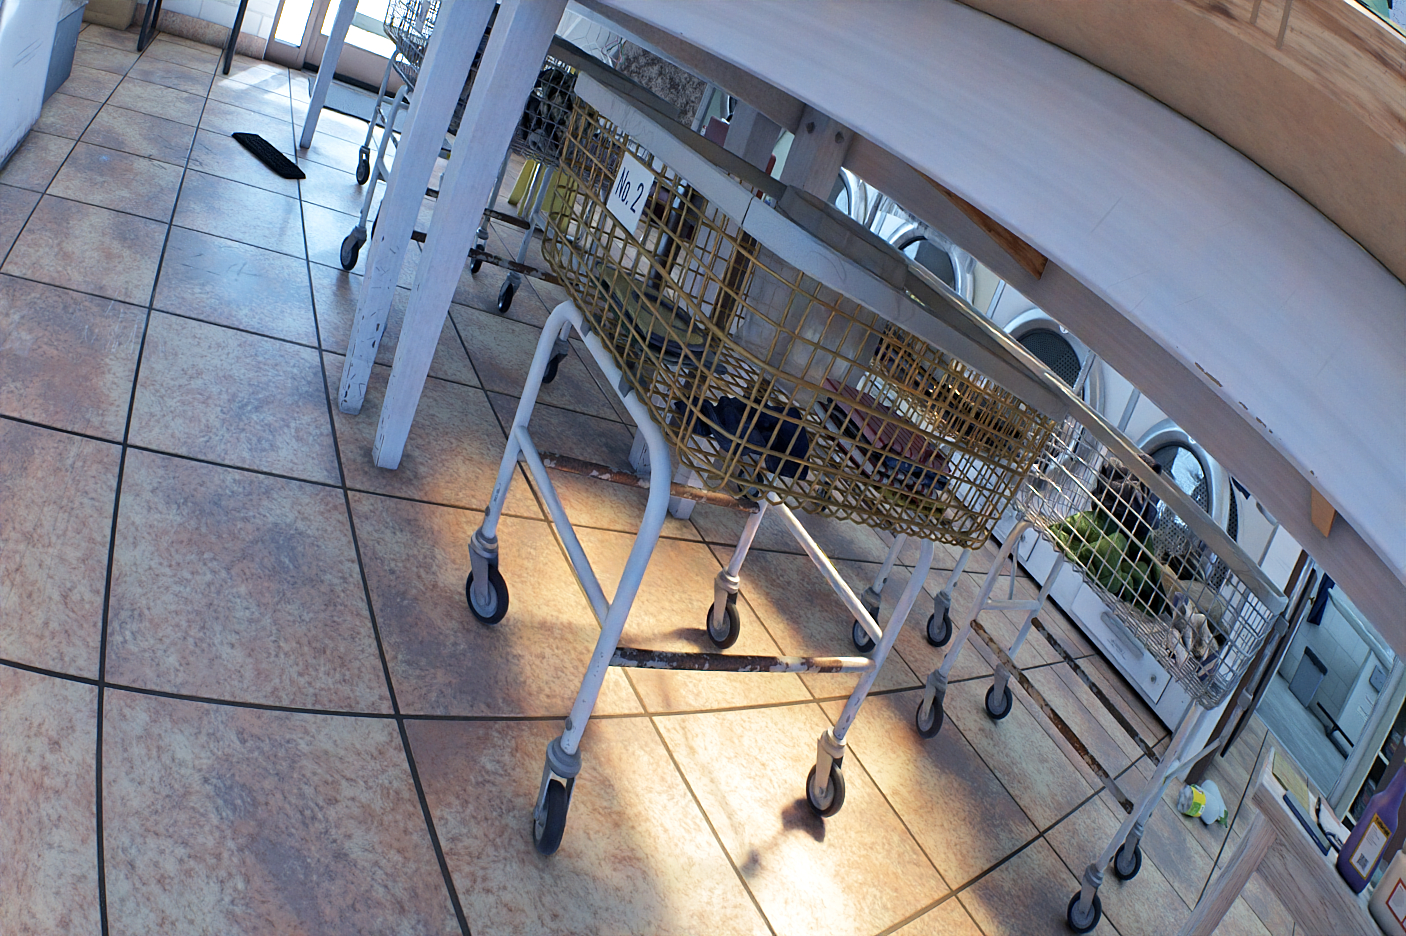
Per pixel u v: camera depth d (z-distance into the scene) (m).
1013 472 1.013
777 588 1.856
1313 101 0.201
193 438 1.091
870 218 2.142
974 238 1.362
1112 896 1.449
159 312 1.278
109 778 0.587
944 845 1.349
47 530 0.733
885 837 1.290
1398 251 0.214
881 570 1.788
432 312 1.286
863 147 1.589
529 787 0.992
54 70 1.619
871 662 1.191
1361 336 0.248
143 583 0.813
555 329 1.076
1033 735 1.929
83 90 1.859
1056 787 1.752
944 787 1.515
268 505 1.100
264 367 1.379
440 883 0.794
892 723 1.624
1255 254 0.299
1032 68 0.409
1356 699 4.811
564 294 2.794
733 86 1.497
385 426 1.335
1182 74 0.293
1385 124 0.166
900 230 3.790
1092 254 0.375
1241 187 0.305
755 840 1.135
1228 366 0.309
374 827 0.798
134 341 1.158
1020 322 3.226
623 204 0.865
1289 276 0.283
